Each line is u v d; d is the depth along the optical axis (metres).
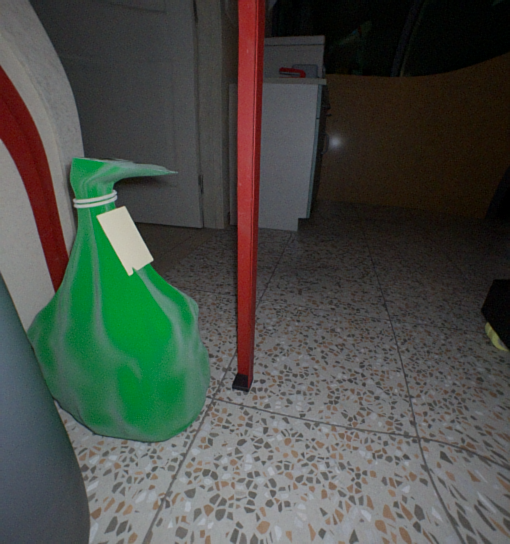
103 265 0.358
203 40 1.214
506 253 1.425
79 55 1.317
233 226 1.661
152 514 0.368
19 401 0.194
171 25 1.179
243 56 0.356
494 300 0.695
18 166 0.486
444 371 0.632
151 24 1.195
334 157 2.338
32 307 0.552
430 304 0.916
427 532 0.374
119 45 1.257
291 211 1.576
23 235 0.514
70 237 0.633
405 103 2.025
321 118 1.513
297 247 1.370
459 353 0.689
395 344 0.727
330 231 1.631
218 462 0.440
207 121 1.377
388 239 1.533
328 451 0.462
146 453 0.445
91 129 1.463
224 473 0.423
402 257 1.295
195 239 1.427
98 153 1.517
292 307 0.875
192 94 1.291
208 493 0.392
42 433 0.221
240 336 0.563
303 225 1.729
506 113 1.933
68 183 0.589
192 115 1.334
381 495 0.395
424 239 1.565
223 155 1.457
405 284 1.045
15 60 0.497
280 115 1.384
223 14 1.189
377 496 0.393
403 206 2.362
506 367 0.646
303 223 1.771
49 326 0.405
